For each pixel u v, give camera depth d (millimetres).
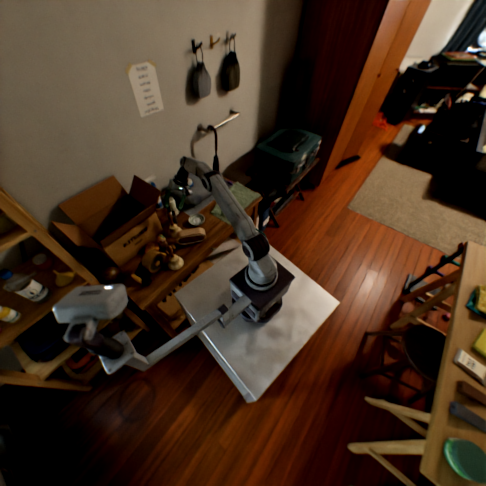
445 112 2448
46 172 930
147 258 1011
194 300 997
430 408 1357
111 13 840
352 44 1634
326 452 1255
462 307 1018
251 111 1833
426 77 3107
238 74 1439
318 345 1597
